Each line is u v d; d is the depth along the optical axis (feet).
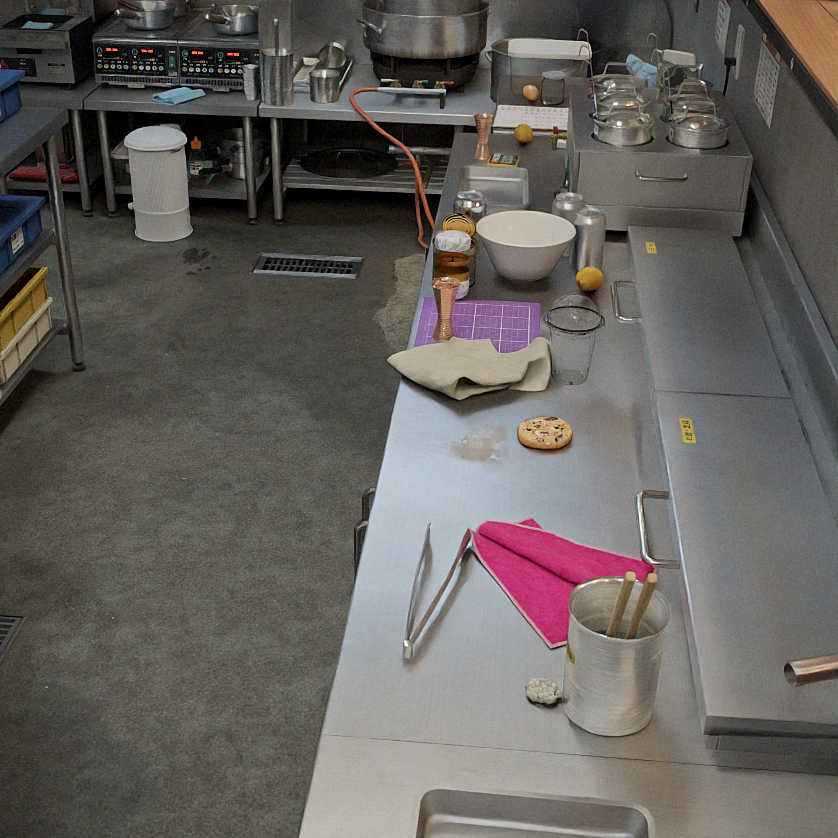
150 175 15.023
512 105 11.495
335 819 4.016
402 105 15.253
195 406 11.765
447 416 6.355
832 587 4.880
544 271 7.790
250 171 15.639
